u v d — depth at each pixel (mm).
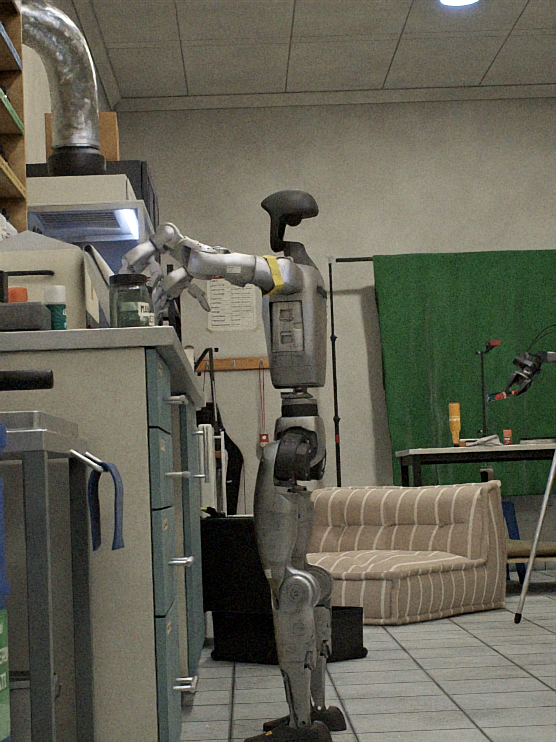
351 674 4987
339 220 9864
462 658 5298
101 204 4650
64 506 2838
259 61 9096
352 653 5402
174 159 9868
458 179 9898
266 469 3696
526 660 5172
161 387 3008
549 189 9906
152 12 8070
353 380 9797
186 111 9891
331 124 9905
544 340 9525
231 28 8411
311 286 3775
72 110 4887
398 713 4134
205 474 4709
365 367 9804
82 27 8041
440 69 9437
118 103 9853
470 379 9553
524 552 7950
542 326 9529
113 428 2849
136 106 9868
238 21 8287
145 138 9874
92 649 2768
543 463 9504
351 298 9832
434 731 3823
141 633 2825
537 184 9907
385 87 9822
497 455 7870
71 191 4754
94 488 2650
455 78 9667
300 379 3790
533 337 9555
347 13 8221
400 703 4313
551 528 9760
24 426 2243
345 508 7526
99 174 4930
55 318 3114
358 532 7440
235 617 5446
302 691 3675
